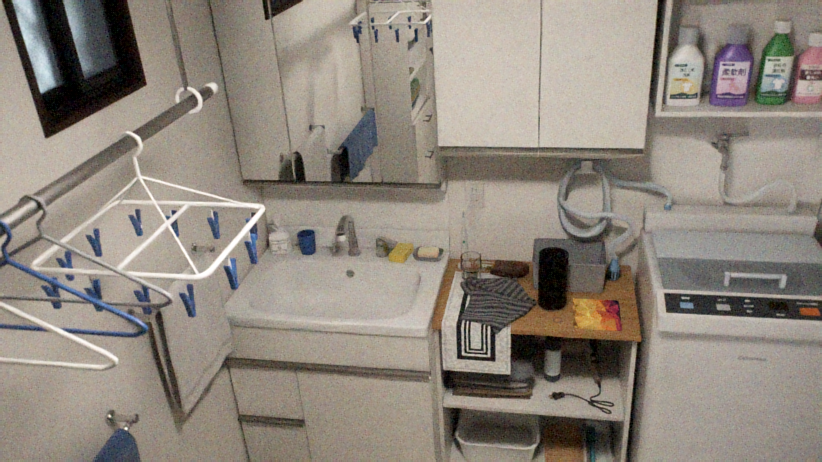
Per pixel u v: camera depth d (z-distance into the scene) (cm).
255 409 264.6
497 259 265.6
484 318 237.9
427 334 234.3
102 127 182.7
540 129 225.6
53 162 165.3
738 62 212.1
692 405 220.2
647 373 222.2
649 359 219.4
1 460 152.5
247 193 270.3
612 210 259.6
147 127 136.9
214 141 242.9
